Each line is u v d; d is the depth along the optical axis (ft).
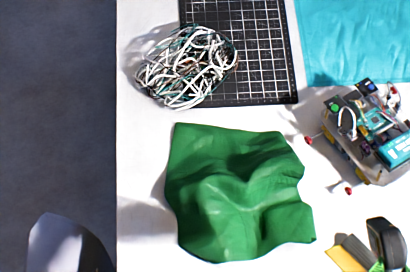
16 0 9.241
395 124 5.057
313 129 5.372
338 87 5.555
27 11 9.150
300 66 5.655
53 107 8.438
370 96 5.159
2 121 8.345
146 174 5.197
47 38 8.936
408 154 4.880
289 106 5.474
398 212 5.025
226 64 5.601
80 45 8.880
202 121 5.415
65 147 8.173
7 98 8.503
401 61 5.668
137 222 5.010
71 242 5.054
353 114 4.913
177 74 5.434
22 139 8.225
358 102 5.153
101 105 8.449
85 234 5.199
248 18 5.879
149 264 4.854
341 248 4.866
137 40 5.790
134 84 5.582
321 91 5.538
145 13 5.925
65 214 7.759
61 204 7.819
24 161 8.084
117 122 5.415
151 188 5.141
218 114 5.444
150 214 5.040
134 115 5.444
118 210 5.057
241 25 5.844
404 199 5.074
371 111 5.112
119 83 5.588
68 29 9.003
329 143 5.311
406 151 4.879
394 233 3.468
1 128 8.298
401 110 5.119
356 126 5.053
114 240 7.607
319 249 4.896
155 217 5.029
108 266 5.573
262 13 5.903
